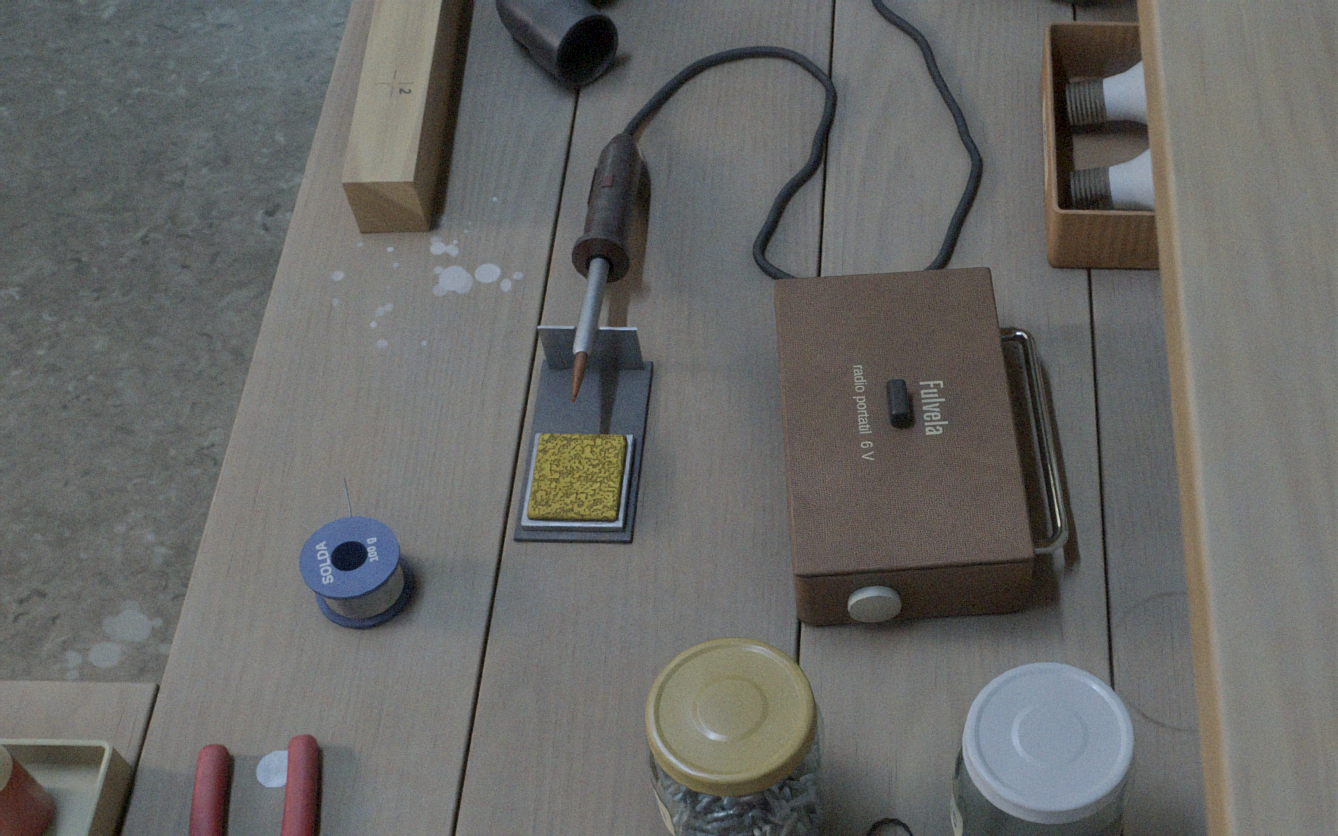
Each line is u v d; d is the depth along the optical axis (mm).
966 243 970
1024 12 1075
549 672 819
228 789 785
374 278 951
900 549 799
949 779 792
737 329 934
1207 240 375
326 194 984
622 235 930
